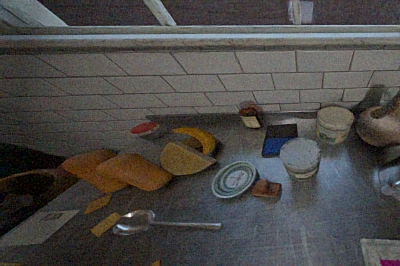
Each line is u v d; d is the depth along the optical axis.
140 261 0.215
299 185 0.315
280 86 0.412
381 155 0.385
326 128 0.357
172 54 0.319
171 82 0.378
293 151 0.285
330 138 0.387
